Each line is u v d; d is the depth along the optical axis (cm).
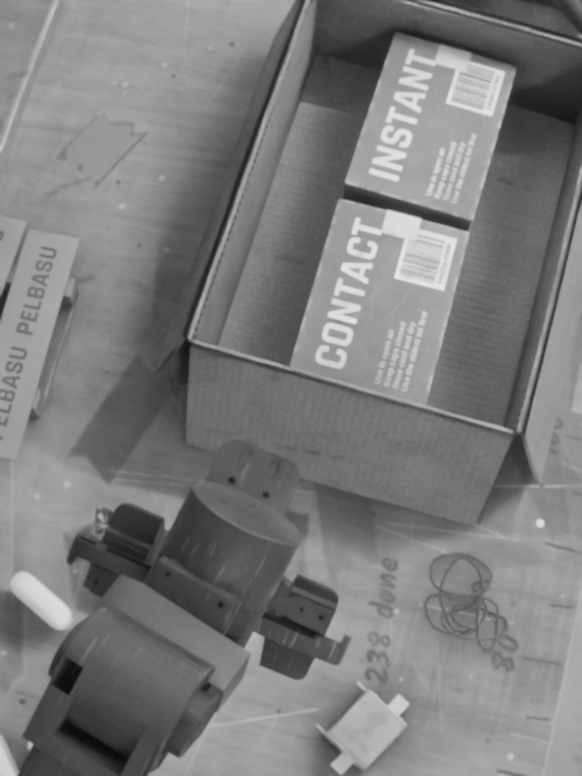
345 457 117.2
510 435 109.9
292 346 125.8
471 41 125.9
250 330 126.2
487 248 129.2
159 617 68.7
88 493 121.7
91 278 128.2
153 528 84.3
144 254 129.0
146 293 127.7
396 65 125.6
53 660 65.9
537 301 125.6
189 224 130.0
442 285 118.6
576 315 123.7
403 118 123.8
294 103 130.0
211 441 120.8
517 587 119.3
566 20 178.9
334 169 131.5
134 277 128.2
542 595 119.1
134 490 121.8
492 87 125.0
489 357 125.6
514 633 118.0
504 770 114.2
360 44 132.2
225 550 69.3
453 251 119.6
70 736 65.4
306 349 116.7
